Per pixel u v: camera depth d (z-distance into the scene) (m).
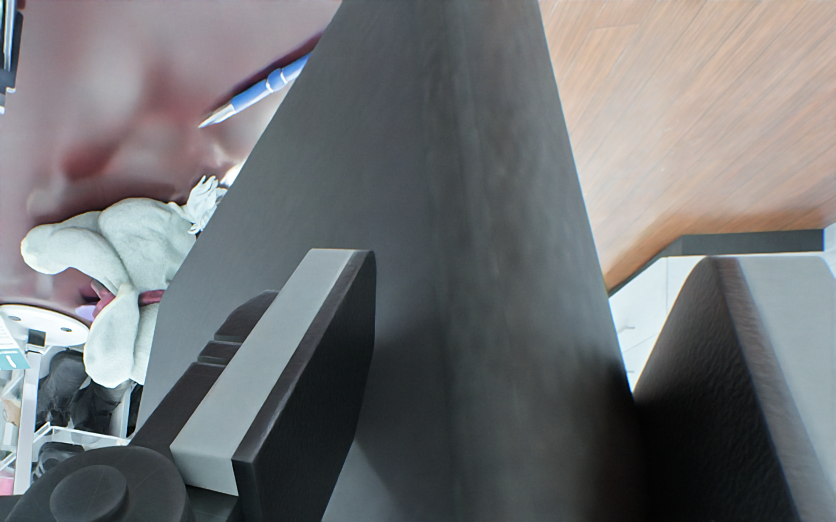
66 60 0.394
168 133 0.462
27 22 0.367
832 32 1.141
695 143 1.456
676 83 1.277
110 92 0.421
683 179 1.597
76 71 0.404
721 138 1.435
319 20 0.347
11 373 2.225
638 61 1.225
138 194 0.557
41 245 0.624
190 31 0.362
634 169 1.566
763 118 1.365
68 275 0.775
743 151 1.477
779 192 1.633
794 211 1.718
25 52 0.391
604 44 1.189
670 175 1.583
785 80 1.257
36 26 0.369
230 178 0.517
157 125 0.453
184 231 0.579
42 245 0.624
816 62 1.210
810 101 1.311
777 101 1.314
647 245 1.952
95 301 0.868
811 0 1.080
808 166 1.522
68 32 0.371
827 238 1.785
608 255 2.037
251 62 0.382
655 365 0.054
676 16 1.122
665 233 1.871
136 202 0.553
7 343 0.938
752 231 1.832
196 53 0.379
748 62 1.217
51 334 1.018
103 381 0.527
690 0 1.090
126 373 0.534
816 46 1.173
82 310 0.881
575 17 1.133
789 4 1.090
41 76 0.411
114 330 0.503
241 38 0.364
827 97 1.298
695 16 1.121
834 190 1.614
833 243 1.763
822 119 1.361
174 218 0.564
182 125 0.451
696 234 1.867
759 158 1.500
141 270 0.545
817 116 1.353
